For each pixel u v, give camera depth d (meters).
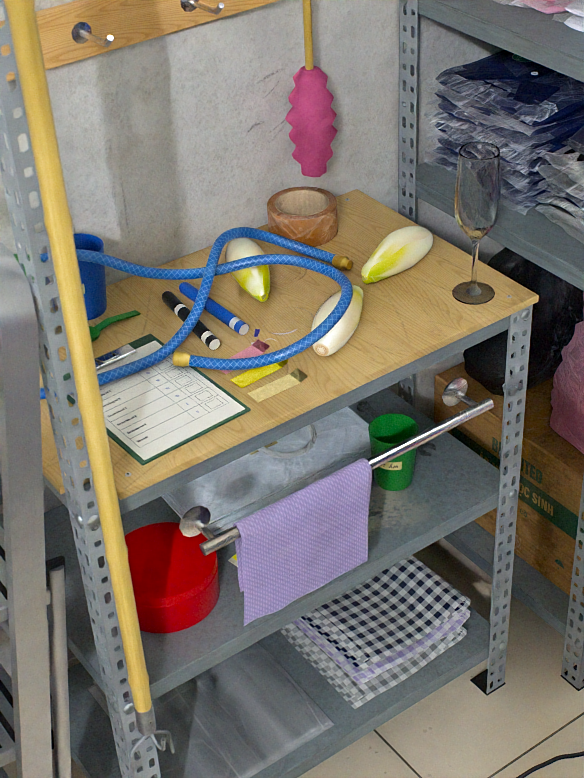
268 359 1.643
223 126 1.853
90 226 1.799
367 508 1.680
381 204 2.002
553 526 2.205
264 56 1.838
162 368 1.672
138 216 1.840
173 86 1.772
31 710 1.570
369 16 1.916
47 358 1.362
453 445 2.060
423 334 1.713
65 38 1.623
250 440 1.587
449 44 2.037
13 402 1.345
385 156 2.069
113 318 1.758
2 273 1.305
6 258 1.319
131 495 1.511
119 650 1.623
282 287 1.823
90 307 1.764
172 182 1.847
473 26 1.812
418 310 1.759
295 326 1.742
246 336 1.729
